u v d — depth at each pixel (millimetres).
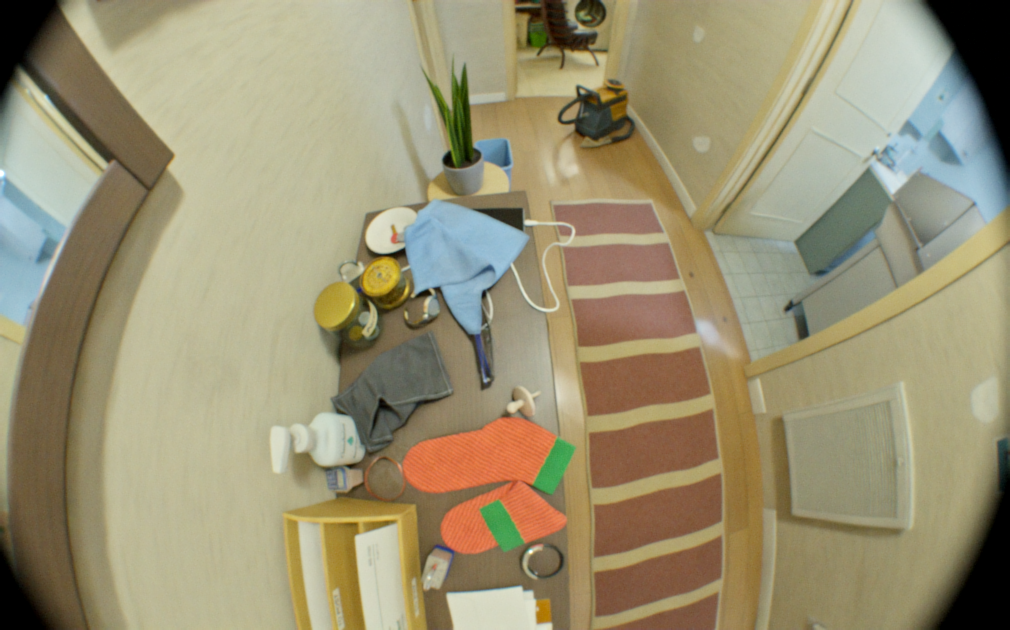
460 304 427
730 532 826
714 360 1133
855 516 335
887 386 335
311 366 374
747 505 857
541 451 359
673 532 878
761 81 621
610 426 1081
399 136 792
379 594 243
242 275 251
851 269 680
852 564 276
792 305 1109
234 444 213
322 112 380
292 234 341
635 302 1273
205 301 199
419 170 1028
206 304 200
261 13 176
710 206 1236
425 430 385
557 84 2138
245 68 192
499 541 314
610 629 738
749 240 1362
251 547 189
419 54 991
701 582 756
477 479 351
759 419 971
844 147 577
